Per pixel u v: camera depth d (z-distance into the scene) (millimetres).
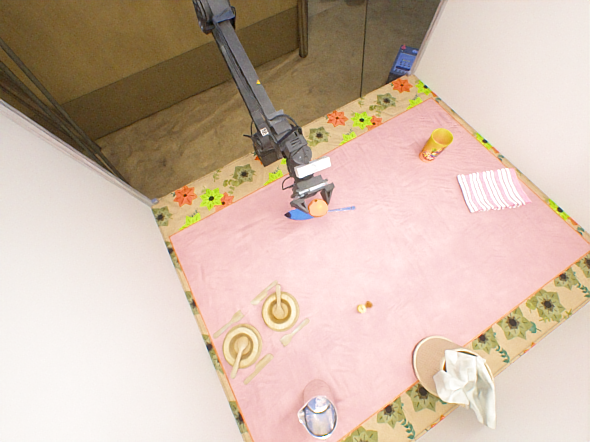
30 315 346
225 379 749
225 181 999
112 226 652
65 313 396
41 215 455
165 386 519
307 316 804
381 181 973
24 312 340
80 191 604
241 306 822
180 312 747
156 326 600
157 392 489
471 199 919
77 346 386
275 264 869
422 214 917
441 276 835
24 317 337
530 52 763
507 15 767
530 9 716
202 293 842
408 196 946
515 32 771
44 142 575
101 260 542
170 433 465
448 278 831
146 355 516
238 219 936
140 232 781
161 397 492
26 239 402
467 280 827
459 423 647
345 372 744
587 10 626
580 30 652
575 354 632
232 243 903
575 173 817
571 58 693
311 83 2203
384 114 1095
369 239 890
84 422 337
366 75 2213
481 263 845
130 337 500
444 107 1097
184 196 981
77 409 338
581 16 639
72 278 445
